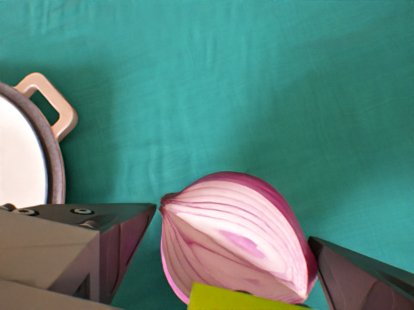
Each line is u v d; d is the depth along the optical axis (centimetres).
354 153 15.2
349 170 15.1
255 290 10.5
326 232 14.9
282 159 15.7
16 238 5.7
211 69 17.0
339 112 15.5
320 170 15.3
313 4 16.5
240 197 10.4
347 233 14.7
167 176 16.6
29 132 17.7
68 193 17.5
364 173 15.0
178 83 17.3
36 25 19.5
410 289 7.2
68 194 17.5
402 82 15.2
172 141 16.8
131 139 17.3
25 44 19.4
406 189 14.6
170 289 15.8
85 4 19.0
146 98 17.4
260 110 16.3
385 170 14.8
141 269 16.2
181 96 17.1
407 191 14.5
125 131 17.4
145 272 16.2
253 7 17.1
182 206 12.0
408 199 14.5
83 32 18.8
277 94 16.2
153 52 17.8
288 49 16.4
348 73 15.7
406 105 15.0
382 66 15.5
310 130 15.7
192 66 17.3
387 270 8.3
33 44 19.3
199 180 11.5
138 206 11.4
